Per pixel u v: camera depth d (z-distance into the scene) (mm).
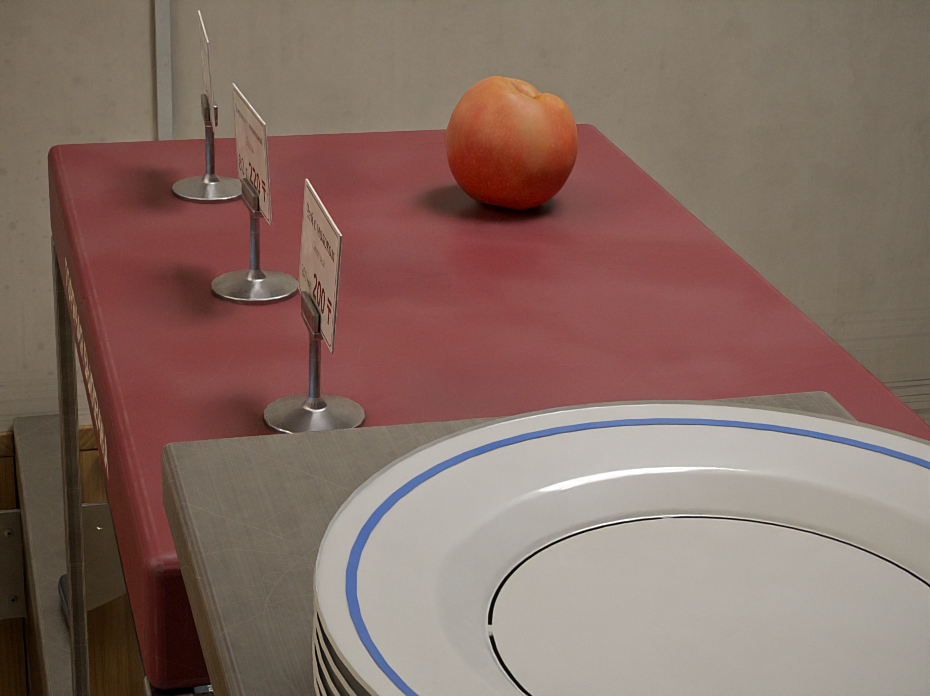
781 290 2422
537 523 601
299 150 1295
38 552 1924
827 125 2349
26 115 2088
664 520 615
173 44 2100
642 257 1129
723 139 2319
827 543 605
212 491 695
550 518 605
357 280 1076
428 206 1198
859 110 2353
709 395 950
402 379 954
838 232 2411
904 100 2364
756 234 2381
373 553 560
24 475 2077
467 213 1189
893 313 2479
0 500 2247
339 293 1057
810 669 537
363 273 1087
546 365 977
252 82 2140
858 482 622
